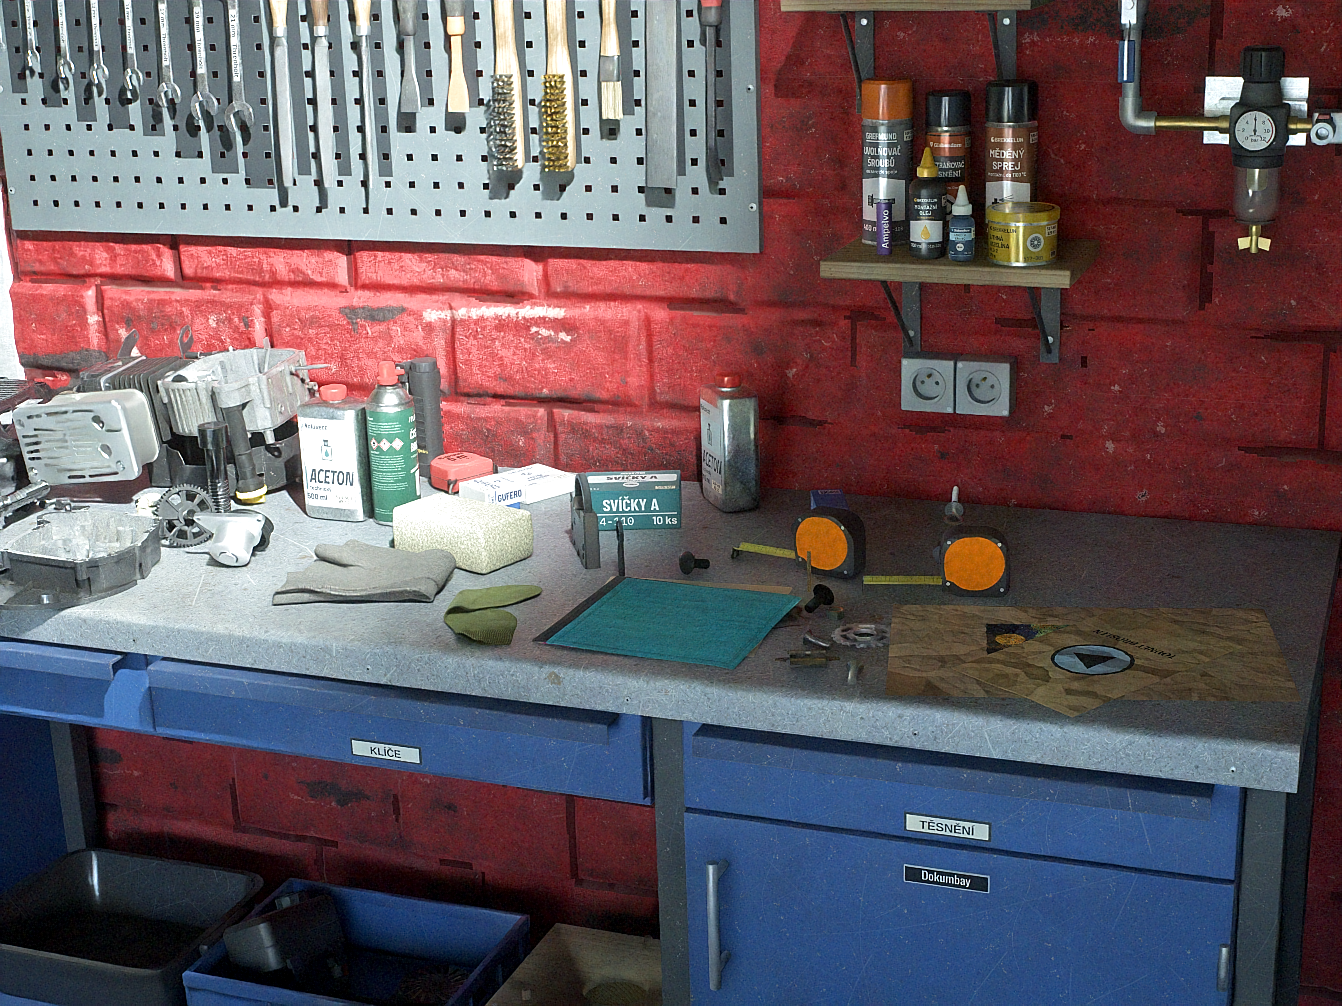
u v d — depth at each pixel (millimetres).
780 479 2740
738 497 2612
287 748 2318
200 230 2926
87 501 2772
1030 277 2316
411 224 2799
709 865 2104
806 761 2040
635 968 2752
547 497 2707
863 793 2066
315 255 2902
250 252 2938
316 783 3180
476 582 2395
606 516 2562
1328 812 2602
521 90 2681
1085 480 2584
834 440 2696
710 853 2151
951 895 2062
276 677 2271
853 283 2622
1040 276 2312
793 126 2589
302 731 2303
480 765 2227
